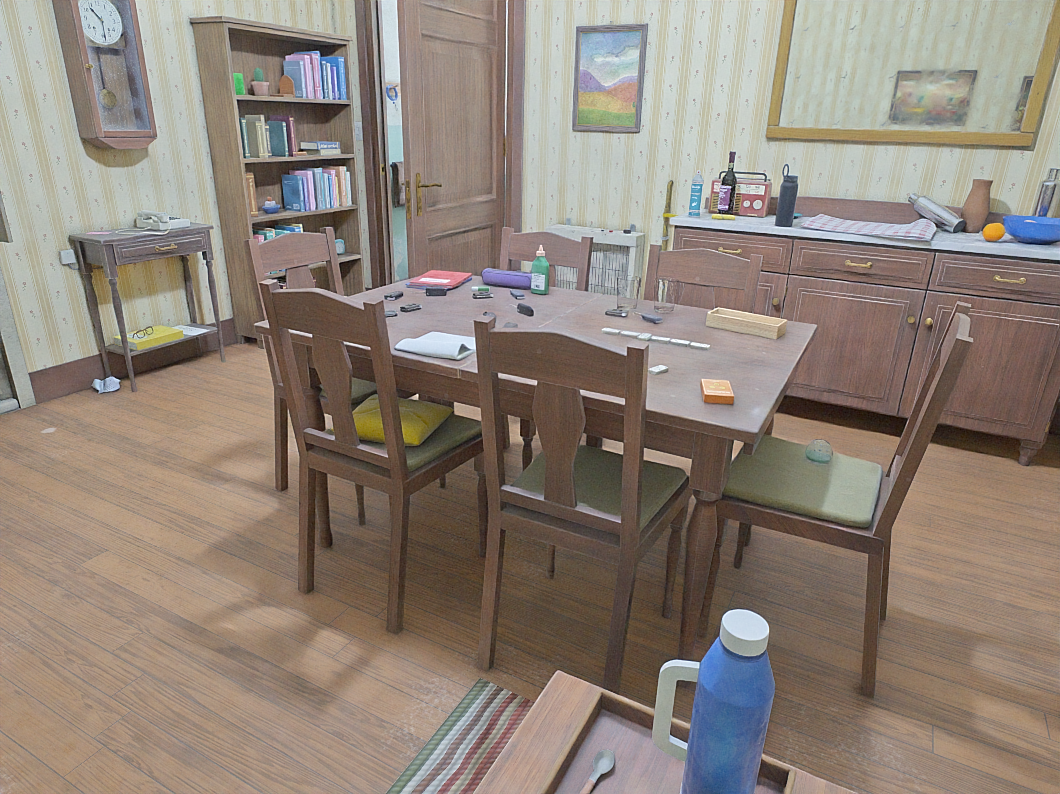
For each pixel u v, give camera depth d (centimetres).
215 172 383.6
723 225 314.1
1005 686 175.7
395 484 177.2
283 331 175.1
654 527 159.6
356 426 188.7
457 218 378.4
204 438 297.6
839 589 210.9
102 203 336.2
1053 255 260.2
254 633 187.0
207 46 357.4
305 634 187.1
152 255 335.7
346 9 433.0
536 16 377.4
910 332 292.7
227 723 159.3
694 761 88.2
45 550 219.7
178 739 155.0
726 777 85.5
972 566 223.7
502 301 225.6
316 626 190.2
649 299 238.6
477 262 407.0
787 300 312.4
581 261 249.0
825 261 299.1
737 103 343.3
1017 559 228.0
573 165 394.1
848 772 151.2
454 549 225.6
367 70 438.9
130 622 189.9
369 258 487.4
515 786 96.8
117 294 326.6
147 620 190.8
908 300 289.3
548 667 178.0
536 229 417.9
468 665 178.0
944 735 161.0
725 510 172.5
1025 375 277.1
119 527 232.8
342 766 149.5
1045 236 268.6
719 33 337.4
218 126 371.5
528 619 194.9
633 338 190.6
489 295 228.8
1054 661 184.4
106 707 162.8
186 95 363.3
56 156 314.3
